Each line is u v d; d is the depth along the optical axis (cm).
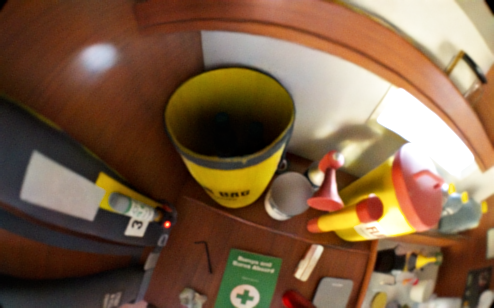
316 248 35.0
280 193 36.9
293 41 12.5
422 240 34.2
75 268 12.3
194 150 39.6
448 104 7.3
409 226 18.0
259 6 10.3
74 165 9.8
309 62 29.3
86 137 14.9
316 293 32.0
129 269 23.6
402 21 12.0
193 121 34.8
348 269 36.0
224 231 42.8
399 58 8.4
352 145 42.8
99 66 13.0
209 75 28.5
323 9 8.6
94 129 16.0
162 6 11.5
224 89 33.1
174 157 41.0
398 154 22.0
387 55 9.0
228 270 36.4
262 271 36.4
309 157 55.7
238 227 43.5
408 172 19.1
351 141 41.7
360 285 32.5
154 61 22.4
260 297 32.6
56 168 7.5
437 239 28.2
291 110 23.9
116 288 16.4
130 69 18.4
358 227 31.0
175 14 12.5
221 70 28.4
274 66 33.2
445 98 7.2
